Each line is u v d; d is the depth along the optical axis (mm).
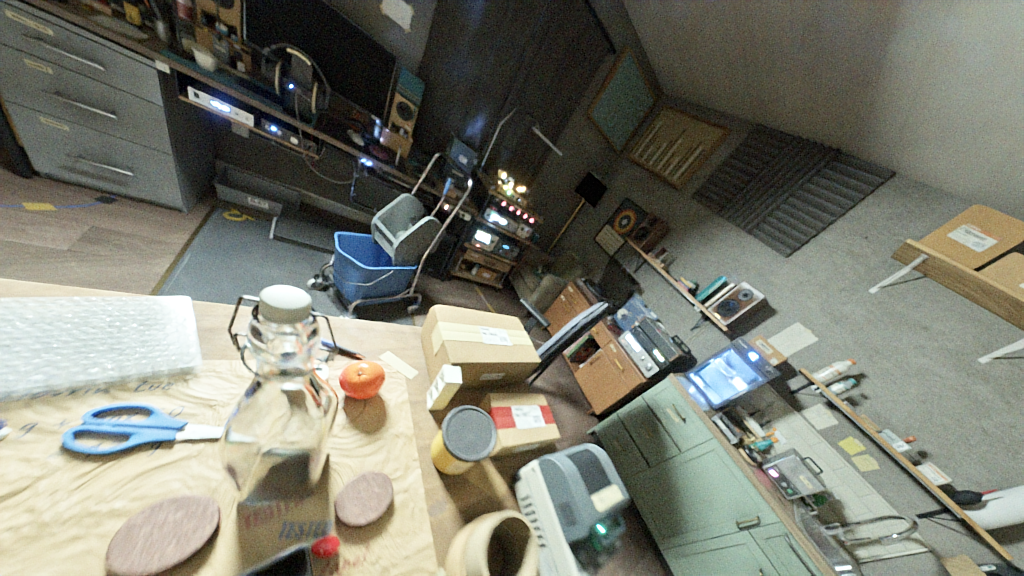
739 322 1677
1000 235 936
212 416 282
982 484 1026
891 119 1086
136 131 966
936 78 858
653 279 2231
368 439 365
